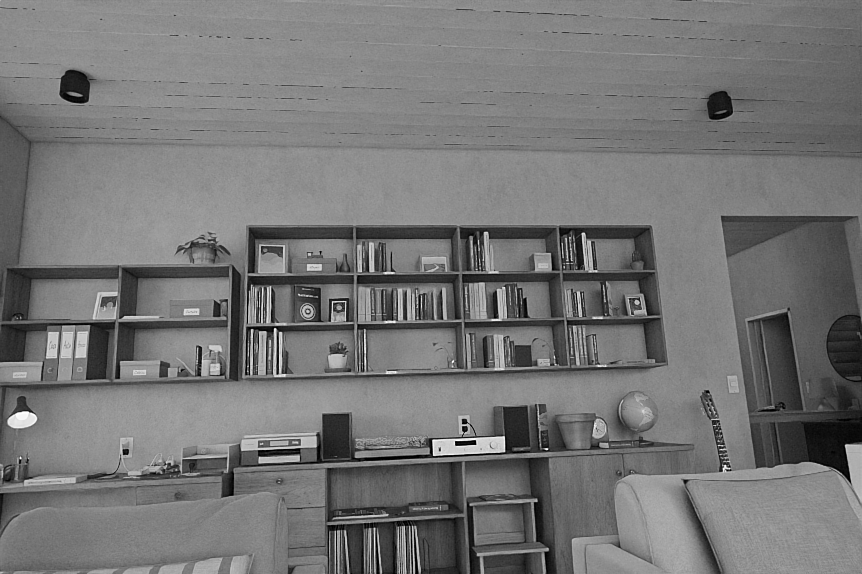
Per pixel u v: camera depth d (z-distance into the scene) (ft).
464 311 12.940
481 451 11.786
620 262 14.481
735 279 25.935
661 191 15.010
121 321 11.832
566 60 11.017
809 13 9.951
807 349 21.854
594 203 14.712
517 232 13.762
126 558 4.591
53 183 13.173
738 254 25.711
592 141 14.420
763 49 10.918
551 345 13.845
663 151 15.152
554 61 11.033
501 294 13.110
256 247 13.018
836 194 15.635
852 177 15.803
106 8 9.152
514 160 14.677
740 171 15.413
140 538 4.696
